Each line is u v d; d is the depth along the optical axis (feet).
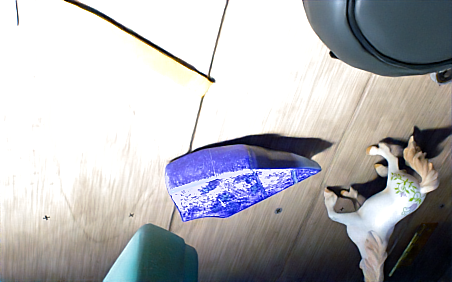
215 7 1.038
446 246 2.020
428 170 1.318
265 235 1.571
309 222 1.607
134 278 0.241
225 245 1.534
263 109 1.252
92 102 1.077
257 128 1.284
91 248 1.347
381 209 1.343
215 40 1.086
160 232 0.276
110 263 1.408
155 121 1.163
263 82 1.200
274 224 1.553
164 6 1.000
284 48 1.161
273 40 1.137
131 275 0.246
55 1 0.909
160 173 1.266
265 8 1.080
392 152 1.530
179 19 1.028
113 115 1.115
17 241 1.245
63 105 1.058
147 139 1.187
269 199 1.472
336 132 1.393
